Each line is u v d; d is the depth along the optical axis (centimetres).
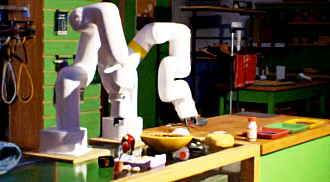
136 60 256.4
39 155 209.9
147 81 821.2
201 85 693.9
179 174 202.4
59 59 432.7
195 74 694.9
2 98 426.8
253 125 253.2
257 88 618.1
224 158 225.2
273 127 287.6
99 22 206.4
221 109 645.2
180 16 1033.0
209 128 287.0
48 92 426.2
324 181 308.0
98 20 206.6
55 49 429.1
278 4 931.5
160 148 220.6
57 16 426.6
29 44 420.7
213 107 708.5
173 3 1038.8
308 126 285.6
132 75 208.2
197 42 1017.1
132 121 242.0
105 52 206.7
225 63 690.2
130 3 783.5
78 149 212.2
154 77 833.1
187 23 1026.0
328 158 310.5
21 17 431.3
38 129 428.0
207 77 686.9
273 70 930.5
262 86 618.1
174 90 247.3
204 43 1009.7
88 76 221.1
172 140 219.2
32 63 427.8
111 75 207.7
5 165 189.5
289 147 272.6
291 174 276.0
